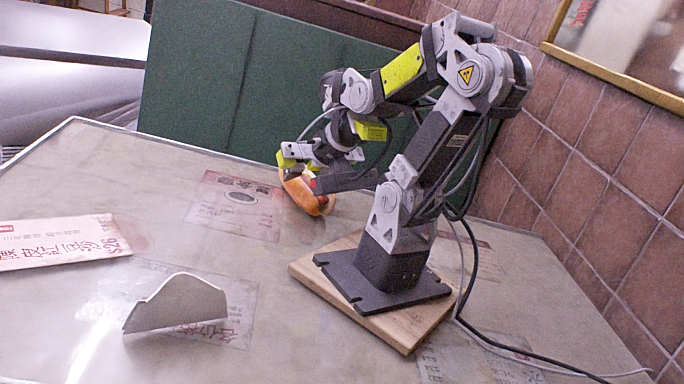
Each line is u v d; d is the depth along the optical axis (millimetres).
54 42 1881
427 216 670
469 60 571
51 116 1910
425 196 630
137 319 532
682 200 793
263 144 1443
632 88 933
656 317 787
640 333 809
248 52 1326
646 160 887
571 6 1230
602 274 923
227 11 1288
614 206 936
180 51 1324
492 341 703
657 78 892
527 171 1264
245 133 1426
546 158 1195
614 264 900
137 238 684
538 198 1187
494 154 1469
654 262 816
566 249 1040
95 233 665
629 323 835
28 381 453
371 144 1460
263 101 1389
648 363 780
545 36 1297
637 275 844
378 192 699
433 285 757
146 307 529
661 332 771
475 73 564
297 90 1381
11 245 599
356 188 829
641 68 938
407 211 662
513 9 1583
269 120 1413
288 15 1339
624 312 851
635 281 845
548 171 1174
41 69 1811
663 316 775
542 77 1306
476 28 611
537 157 1235
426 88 698
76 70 1884
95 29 2200
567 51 1183
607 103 1028
